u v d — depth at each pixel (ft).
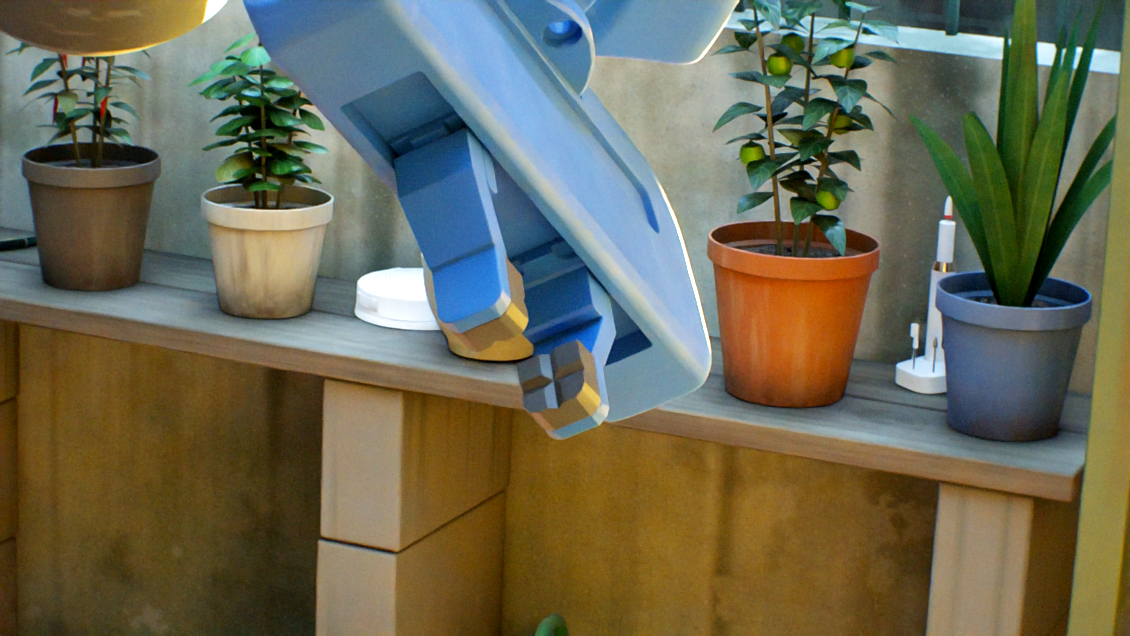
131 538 11.978
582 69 2.573
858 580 10.607
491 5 2.477
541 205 2.417
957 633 9.419
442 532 10.618
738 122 10.429
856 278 9.616
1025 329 9.241
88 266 10.828
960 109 10.059
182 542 11.869
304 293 10.614
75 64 11.601
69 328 10.633
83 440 11.977
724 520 10.789
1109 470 7.524
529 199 2.447
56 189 10.727
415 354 10.184
